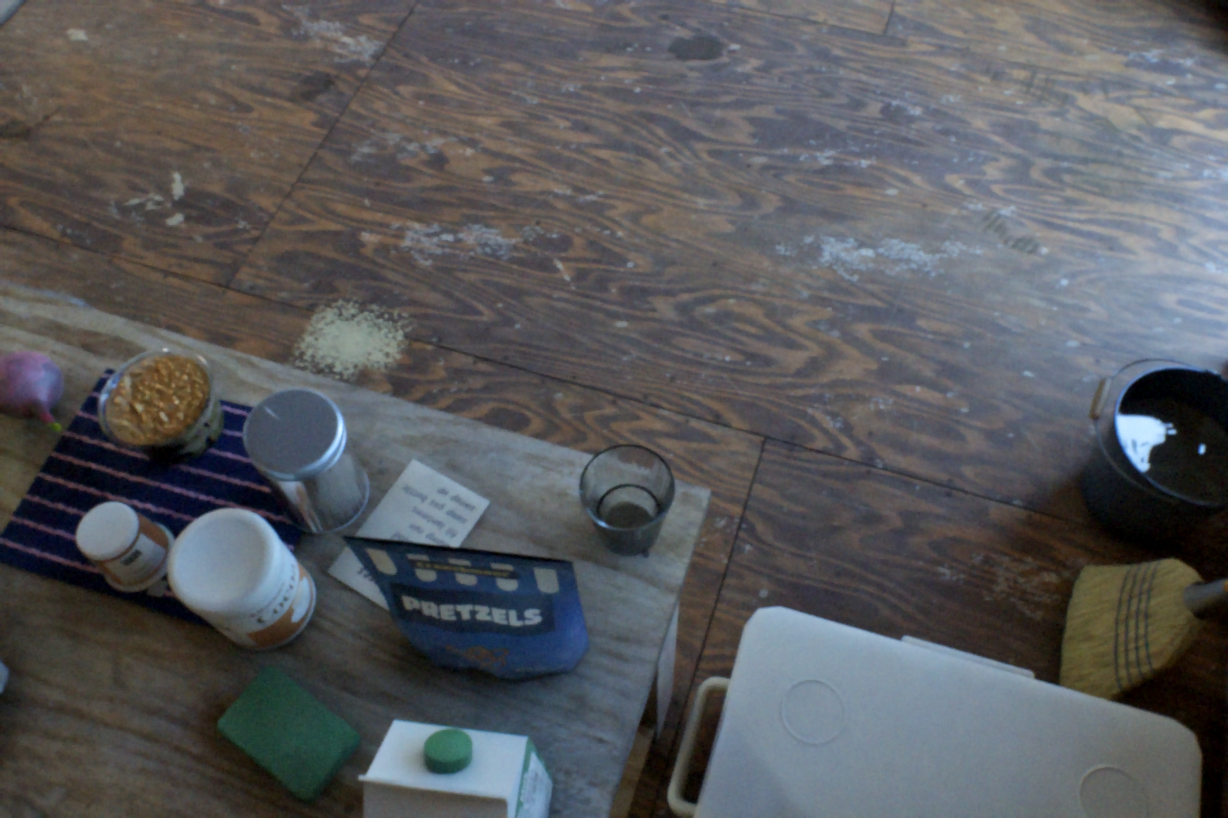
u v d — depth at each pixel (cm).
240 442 98.7
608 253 211.1
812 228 212.4
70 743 84.4
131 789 82.3
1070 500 178.0
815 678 125.5
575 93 236.5
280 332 204.0
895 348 196.1
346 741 81.4
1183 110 226.6
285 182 225.6
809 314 201.0
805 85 234.9
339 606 89.9
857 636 128.1
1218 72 232.7
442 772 61.3
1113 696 147.0
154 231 219.8
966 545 174.4
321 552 92.7
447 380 196.4
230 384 102.7
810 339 197.9
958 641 165.8
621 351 198.3
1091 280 202.7
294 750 81.2
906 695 124.0
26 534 94.4
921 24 244.6
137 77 246.6
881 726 122.2
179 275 213.0
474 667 84.8
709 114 231.2
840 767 119.9
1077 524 175.5
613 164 224.2
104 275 213.9
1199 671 161.3
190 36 253.8
